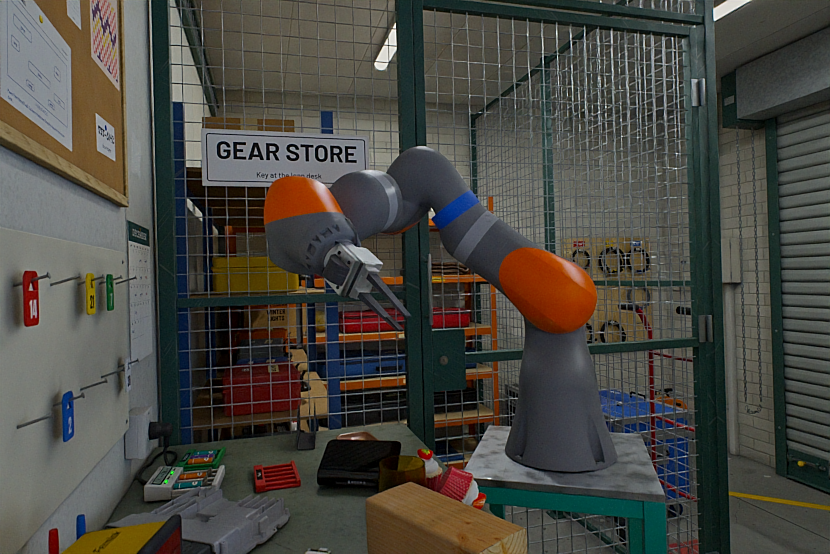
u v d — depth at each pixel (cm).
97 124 85.9
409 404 150.6
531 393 114.9
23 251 58.1
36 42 63.2
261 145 140.8
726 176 368.5
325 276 79.8
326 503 93.0
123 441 101.4
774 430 329.0
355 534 81.5
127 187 103.1
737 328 363.1
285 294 152.3
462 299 380.8
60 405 67.3
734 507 284.4
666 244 424.8
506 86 347.9
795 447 318.5
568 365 114.0
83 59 80.5
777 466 327.7
